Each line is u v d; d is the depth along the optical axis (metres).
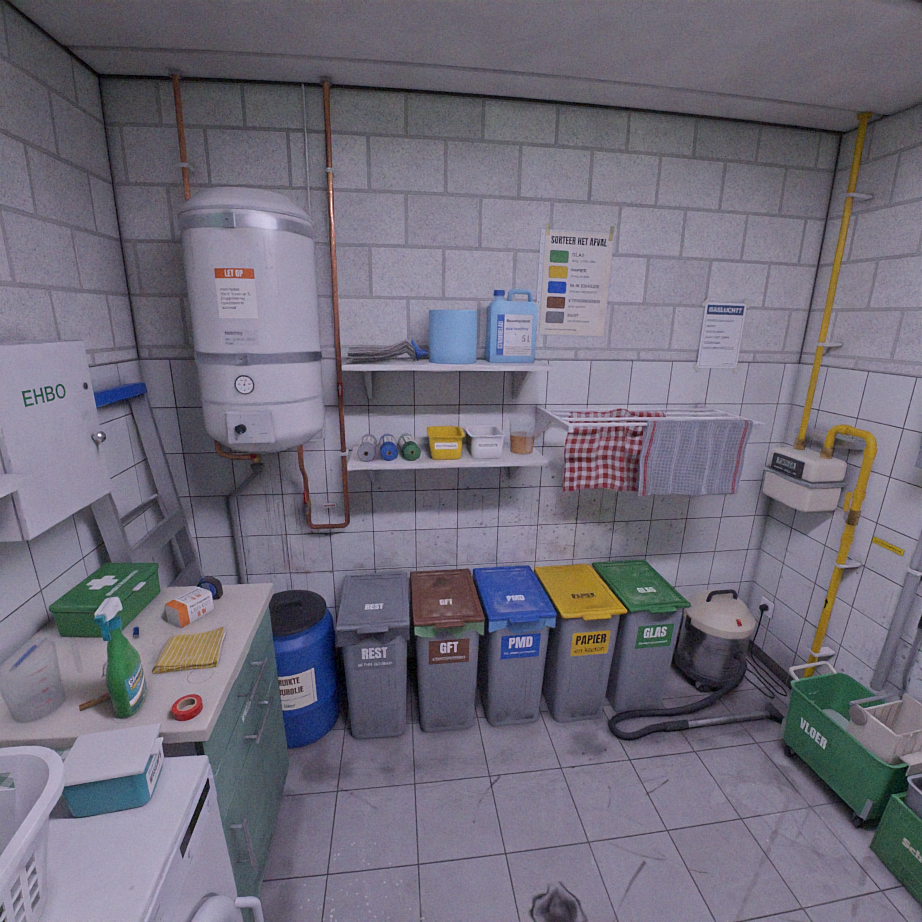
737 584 2.588
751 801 1.767
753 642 2.552
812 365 2.181
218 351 1.510
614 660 2.178
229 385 1.536
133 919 0.702
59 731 0.979
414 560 2.292
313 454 2.083
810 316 2.188
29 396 1.109
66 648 1.235
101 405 1.513
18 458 1.072
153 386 1.918
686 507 2.403
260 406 1.565
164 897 0.780
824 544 2.136
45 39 1.339
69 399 1.252
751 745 2.016
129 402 1.804
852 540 1.907
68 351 1.249
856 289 1.952
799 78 1.547
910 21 1.210
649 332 2.123
